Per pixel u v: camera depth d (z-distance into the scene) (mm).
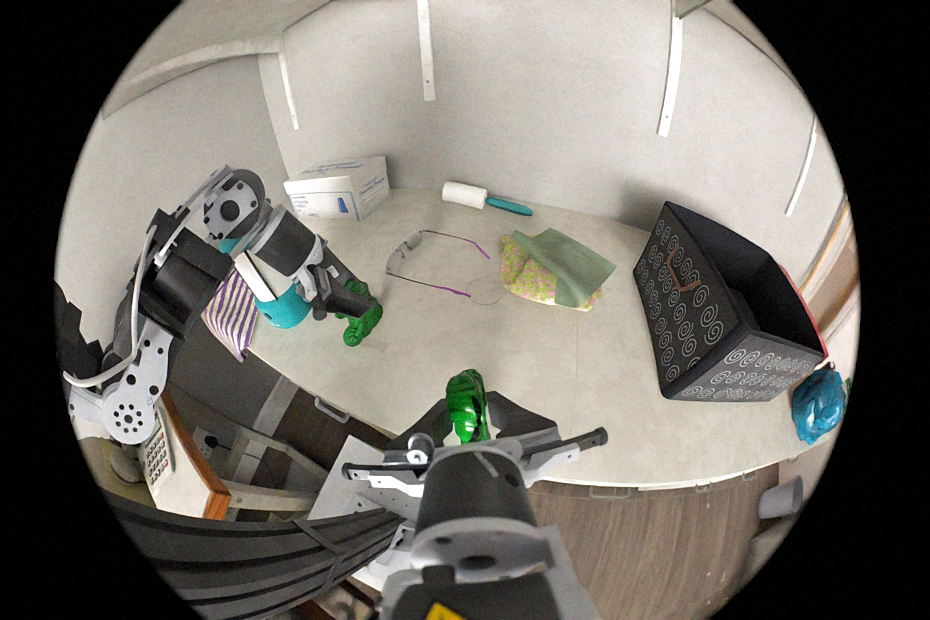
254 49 261
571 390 264
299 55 373
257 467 717
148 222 261
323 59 390
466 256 440
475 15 273
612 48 240
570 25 236
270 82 441
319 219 595
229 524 68
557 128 431
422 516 75
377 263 440
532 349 307
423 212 565
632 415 230
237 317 356
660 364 256
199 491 126
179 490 110
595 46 253
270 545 80
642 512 549
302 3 191
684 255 230
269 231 167
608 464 197
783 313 162
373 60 394
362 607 356
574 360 291
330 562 110
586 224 518
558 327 328
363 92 470
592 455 208
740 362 138
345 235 519
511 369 290
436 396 271
